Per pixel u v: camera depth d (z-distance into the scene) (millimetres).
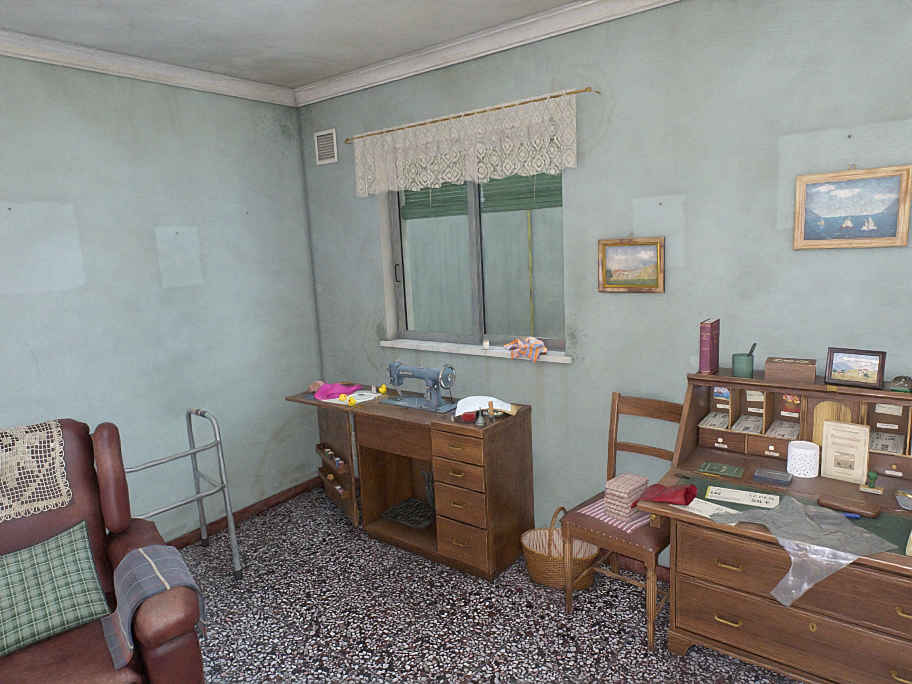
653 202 2554
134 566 1974
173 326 3251
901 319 2105
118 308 3020
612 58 2558
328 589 2882
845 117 2106
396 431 3054
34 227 2712
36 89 2687
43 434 2143
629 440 2803
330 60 3154
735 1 2249
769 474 2071
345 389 3541
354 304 3789
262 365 3716
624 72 2537
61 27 2527
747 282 2383
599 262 2728
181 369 3302
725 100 2324
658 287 2592
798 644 2047
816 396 2073
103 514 2182
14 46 2593
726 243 2406
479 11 2582
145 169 3082
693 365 2566
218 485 3003
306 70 3310
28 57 2647
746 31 2244
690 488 1988
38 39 2619
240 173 3514
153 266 3145
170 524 3309
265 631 2593
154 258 3147
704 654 2315
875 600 1885
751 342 2411
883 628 1883
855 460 1991
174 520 3326
